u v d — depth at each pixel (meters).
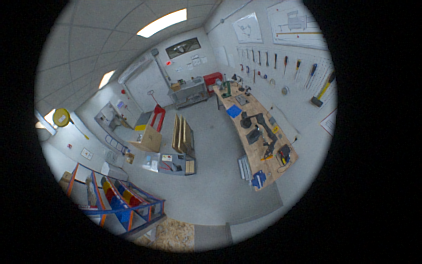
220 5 0.416
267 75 0.521
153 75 3.022
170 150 1.794
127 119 3.069
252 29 0.348
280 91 0.327
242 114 0.902
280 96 0.337
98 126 1.228
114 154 1.300
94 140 0.746
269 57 0.352
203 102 3.033
